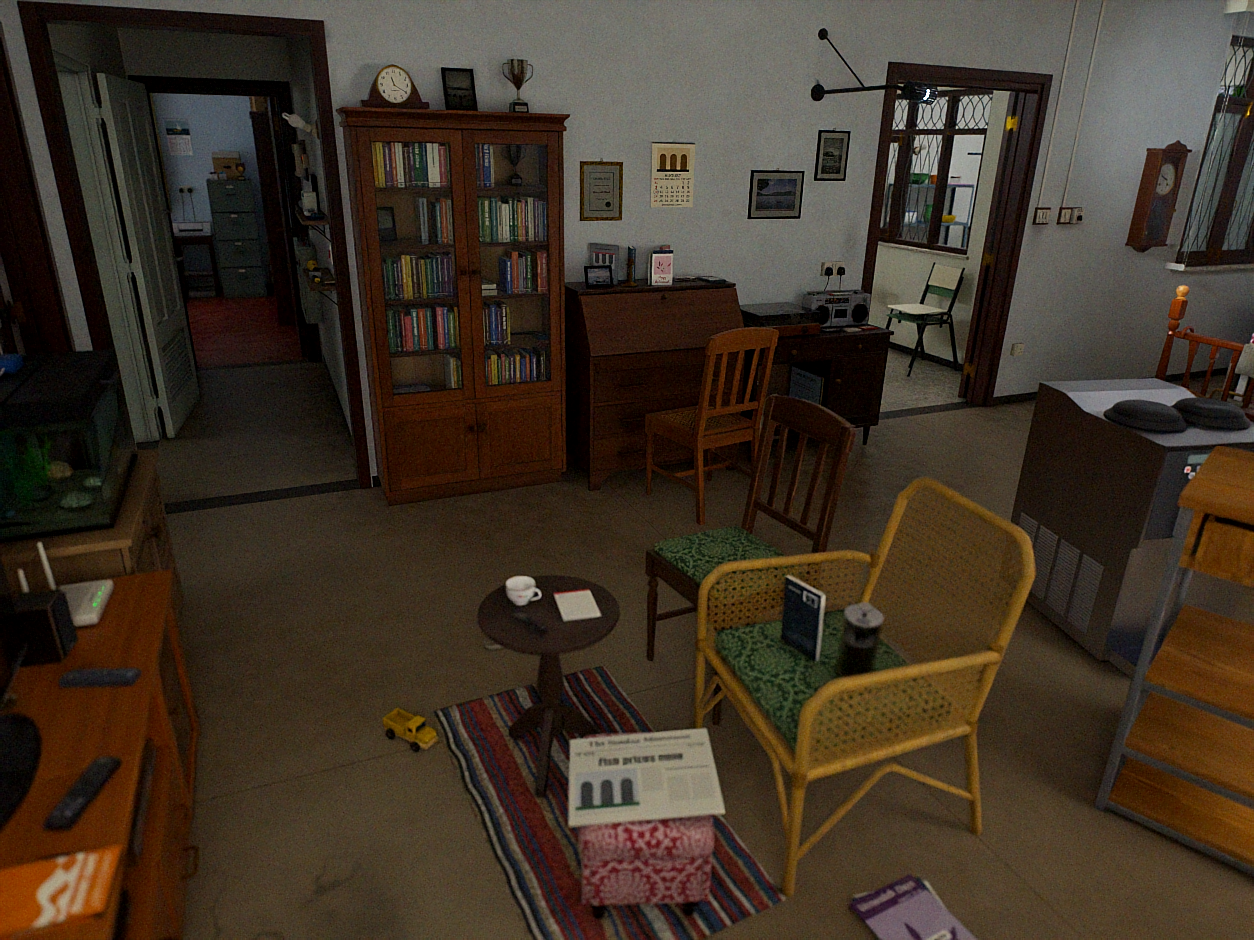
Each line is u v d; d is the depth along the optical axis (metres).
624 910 1.992
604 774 2.005
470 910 1.989
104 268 4.626
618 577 3.552
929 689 1.985
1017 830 2.257
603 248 4.373
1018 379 6.131
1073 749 2.571
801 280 5.062
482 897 2.024
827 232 5.016
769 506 2.864
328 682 2.821
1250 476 2.096
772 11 4.395
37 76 3.266
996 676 2.927
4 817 1.415
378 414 3.966
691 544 2.778
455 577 3.524
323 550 3.733
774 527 4.054
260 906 1.986
